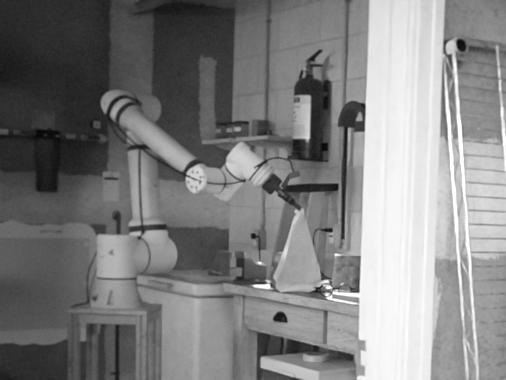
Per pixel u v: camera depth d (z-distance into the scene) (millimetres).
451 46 1769
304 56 4798
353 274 3799
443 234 1845
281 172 4995
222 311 4621
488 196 1910
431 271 1811
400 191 1771
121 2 4937
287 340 4443
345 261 3795
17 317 4747
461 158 1753
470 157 1871
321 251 4570
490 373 1957
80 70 4837
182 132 5223
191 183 3629
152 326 3987
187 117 5233
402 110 1760
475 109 1868
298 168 4864
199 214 5332
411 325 1796
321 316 3620
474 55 1854
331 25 4604
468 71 1848
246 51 5261
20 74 4650
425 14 1752
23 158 4698
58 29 4746
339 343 3530
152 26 5057
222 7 5302
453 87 1828
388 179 1798
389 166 1795
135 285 3844
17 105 4655
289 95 4917
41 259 4798
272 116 5055
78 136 4760
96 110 4909
